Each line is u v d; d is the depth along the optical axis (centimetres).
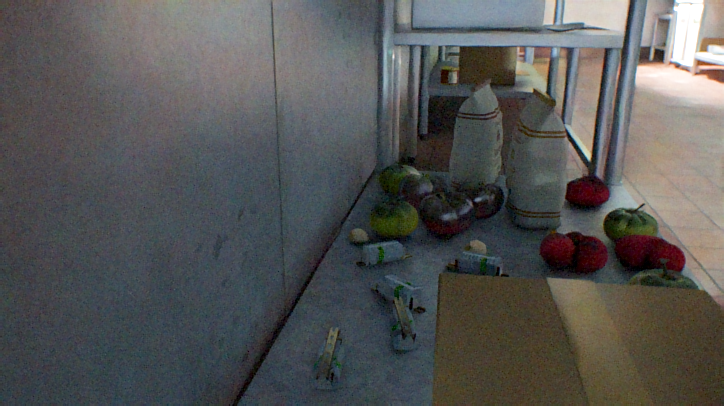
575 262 99.3
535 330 54.2
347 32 132.6
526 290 61.7
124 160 49.0
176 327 60.0
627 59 137.8
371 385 70.8
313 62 105.6
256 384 71.0
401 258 105.0
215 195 67.4
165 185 56.0
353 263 103.6
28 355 39.3
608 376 47.5
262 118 81.2
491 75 292.3
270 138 85.1
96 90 44.8
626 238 100.0
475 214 120.9
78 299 44.2
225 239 71.0
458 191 122.5
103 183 46.4
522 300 59.6
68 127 41.9
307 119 104.0
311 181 109.3
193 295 63.4
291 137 95.2
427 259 105.2
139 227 51.9
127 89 48.8
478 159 131.9
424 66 275.4
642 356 50.3
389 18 144.7
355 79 145.1
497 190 121.3
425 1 177.5
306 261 109.2
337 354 71.7
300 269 105.4
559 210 117.5
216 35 65.1
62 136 41.3
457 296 60.4
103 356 47.8
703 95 424.7
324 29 112.0
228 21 68.0
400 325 78.3
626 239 99.7
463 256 99.2
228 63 68.8
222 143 68.5
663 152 265.6
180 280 60.2
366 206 132.2
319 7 107.4
